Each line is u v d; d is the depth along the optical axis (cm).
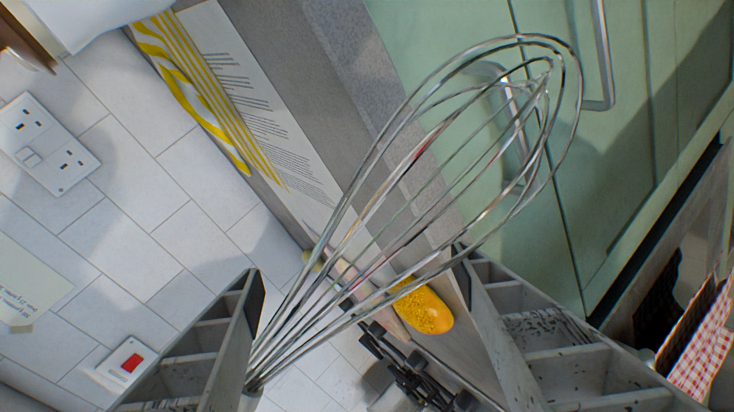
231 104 47.7
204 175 80.0
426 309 40.8
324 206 50.5
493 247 41.8
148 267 78.5
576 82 42.6
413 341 73.3
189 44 42.6
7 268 65.3
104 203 71.2
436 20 29.9
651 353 59.5
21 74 60.1
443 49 31.0
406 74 29.6
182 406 10.2
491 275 14.7
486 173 37.9
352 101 25.7
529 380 9.6
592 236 54.7
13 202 63.7
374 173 31.5
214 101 53.1
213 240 84.6
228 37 33.2
